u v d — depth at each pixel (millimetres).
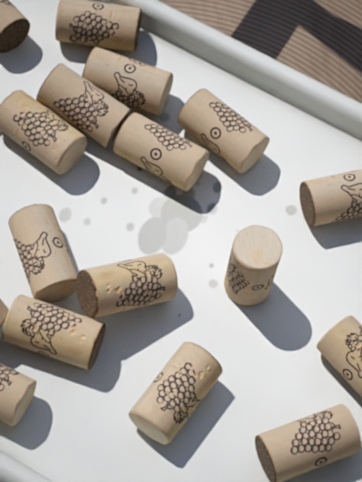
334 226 625
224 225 621
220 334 595
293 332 598
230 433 573
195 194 628
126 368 584
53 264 579
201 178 632
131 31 645
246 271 566
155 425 548
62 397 575
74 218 617
